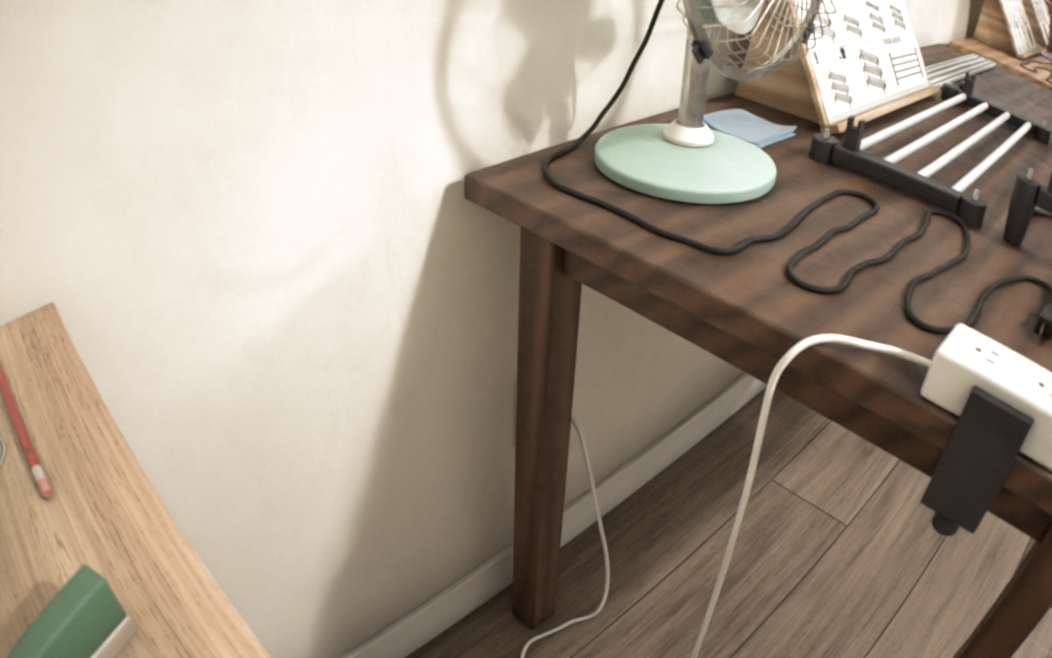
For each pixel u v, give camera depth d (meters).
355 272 0.729
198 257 0.598
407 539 0.981
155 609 0.298
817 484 1.418
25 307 0.495
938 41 1.666
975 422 0.434
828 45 0.900
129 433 0.614
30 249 0.480
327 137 0.638
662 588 1.217
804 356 0.528
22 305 0.492
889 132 0.868
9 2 0.372
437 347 0.860
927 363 0.486
